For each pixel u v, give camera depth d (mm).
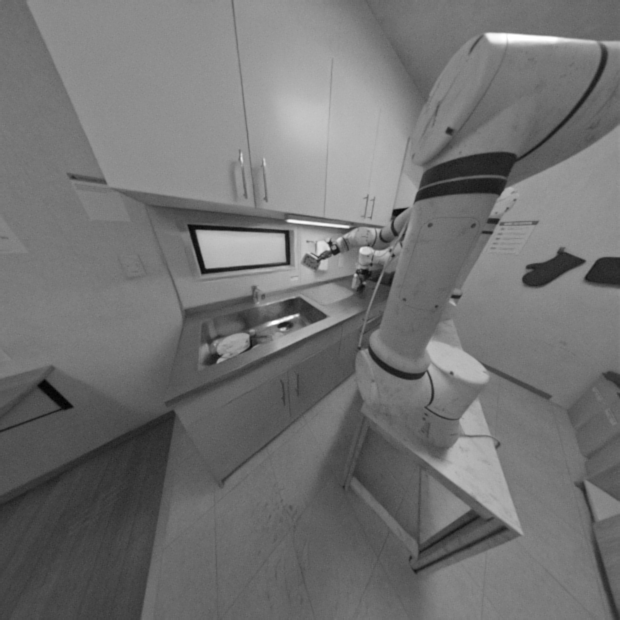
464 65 175
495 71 159
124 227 677
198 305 954
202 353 663
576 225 1056
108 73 377
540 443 1015
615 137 909
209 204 636
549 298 1201
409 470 876
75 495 755
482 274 1477
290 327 1222
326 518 717
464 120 182
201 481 811
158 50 408
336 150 833
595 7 694
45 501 735
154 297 818
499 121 179
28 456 729
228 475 834
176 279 847
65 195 567
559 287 1156
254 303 1101
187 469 850
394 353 356
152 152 458
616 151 914
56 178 546
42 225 559
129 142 428
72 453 825
